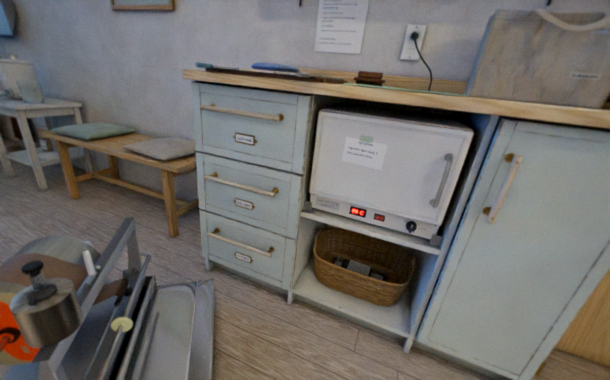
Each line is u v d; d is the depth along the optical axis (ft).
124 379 2.185
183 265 4.138
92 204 5.614
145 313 2.779
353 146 2.528
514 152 2.006
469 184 2.257
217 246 3.705
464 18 3.096
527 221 2.122
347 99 3.883
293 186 2.874
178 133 5.465
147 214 5.440
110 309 2.682
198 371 2.331
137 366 2.344
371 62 3.631
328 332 3.267
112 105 5.973
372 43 3.551
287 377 2.735
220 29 4.342
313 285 3.584
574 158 1.880
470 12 3.058
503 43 2.508
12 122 7.607
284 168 2.844
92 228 4.823
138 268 3.065
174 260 4.226
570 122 1.754
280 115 2.646
